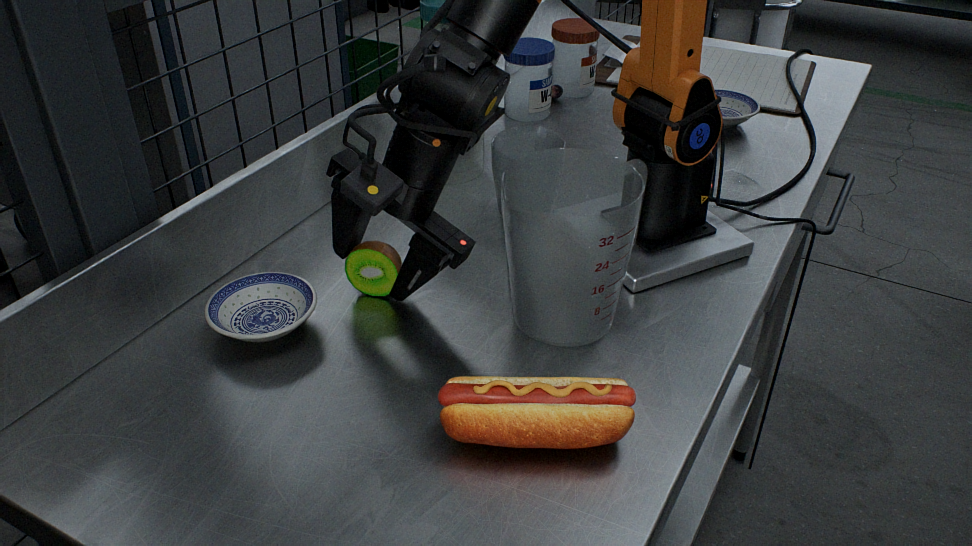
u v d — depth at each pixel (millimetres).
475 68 616
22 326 639
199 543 563
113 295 709
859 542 1636
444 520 579
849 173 1212
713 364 717
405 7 2420
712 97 758
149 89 1750
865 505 1712
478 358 723
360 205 639
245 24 1881
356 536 568
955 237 2577
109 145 681
